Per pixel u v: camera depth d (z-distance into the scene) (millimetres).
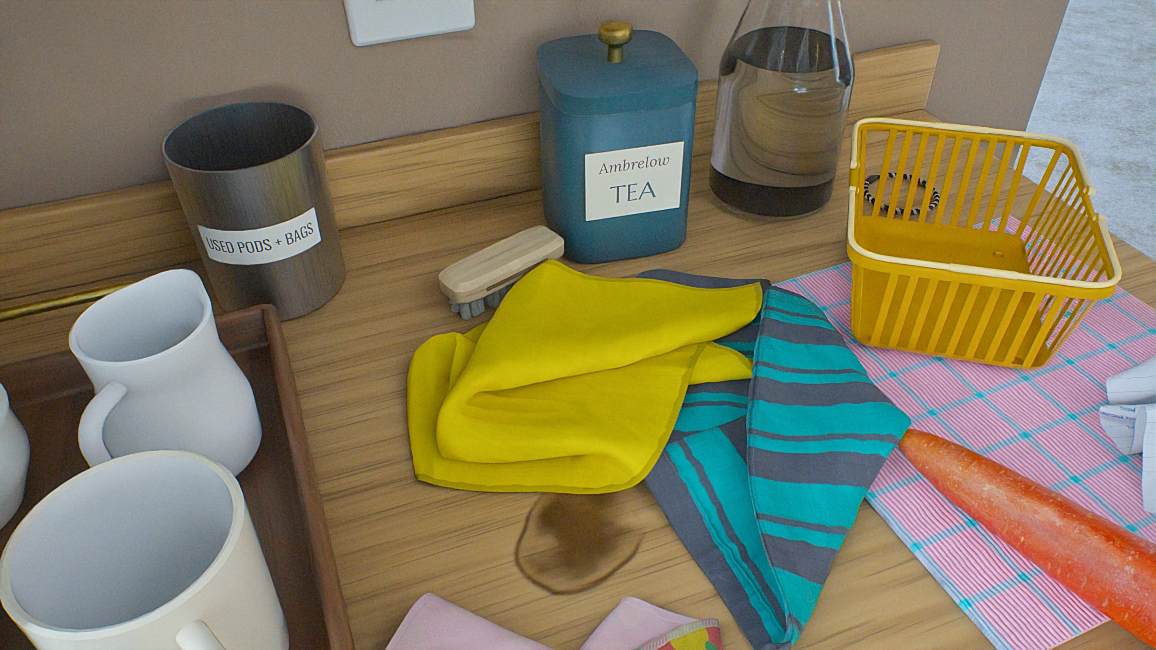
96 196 594
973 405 508
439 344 524
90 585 369
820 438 458
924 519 447
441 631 392
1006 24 802
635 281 587
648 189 596
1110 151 2544
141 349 465
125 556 380
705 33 696
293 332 575
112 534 370
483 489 469
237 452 458
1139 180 2419
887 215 636
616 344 515
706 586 424
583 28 657
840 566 431
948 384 522
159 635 306
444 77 641
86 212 588
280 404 515
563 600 419
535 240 597
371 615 415
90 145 581
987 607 408
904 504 455
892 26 757
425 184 666
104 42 548
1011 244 619
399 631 394
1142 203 2330
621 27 565
